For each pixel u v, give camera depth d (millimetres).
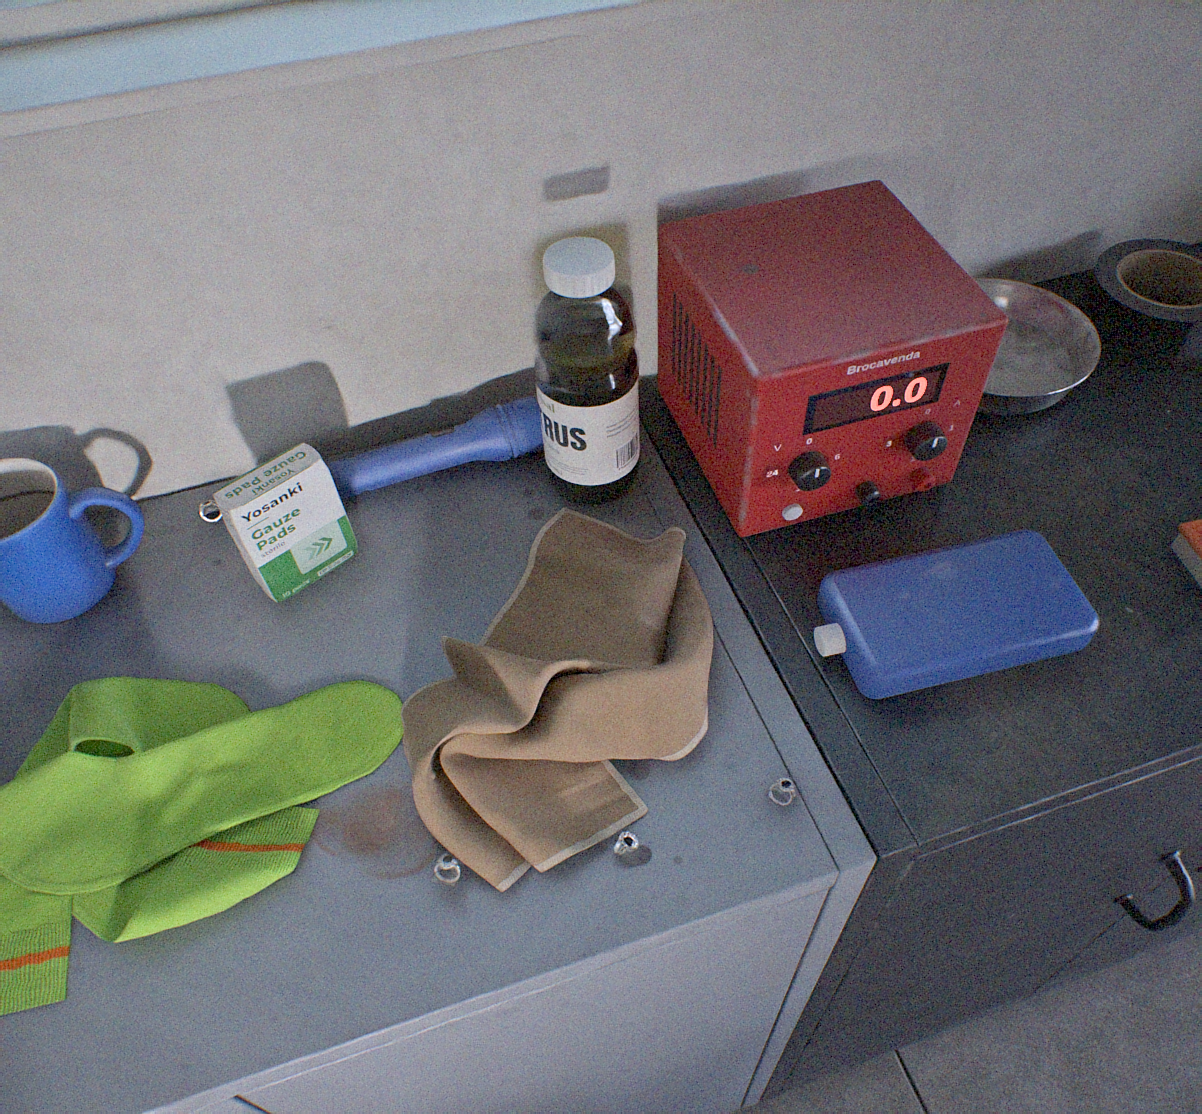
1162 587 709
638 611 667
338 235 671
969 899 758
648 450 804
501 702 634
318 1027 544
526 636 691
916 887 677
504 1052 661
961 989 1092
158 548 755
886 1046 1255
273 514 662
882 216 704
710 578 724
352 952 568
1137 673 667
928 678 645
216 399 740
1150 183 880
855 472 710
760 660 680
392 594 722
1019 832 652
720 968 674
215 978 561
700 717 633
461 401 817
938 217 831
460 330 763
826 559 732
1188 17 757
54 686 682
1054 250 906
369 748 644
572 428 701
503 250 721
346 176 641
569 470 738
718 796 620
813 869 591
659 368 806
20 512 716
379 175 648
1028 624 651
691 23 637
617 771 631
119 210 612
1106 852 787
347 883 593
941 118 755
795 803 616
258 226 648
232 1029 544
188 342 696
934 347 633
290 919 580
